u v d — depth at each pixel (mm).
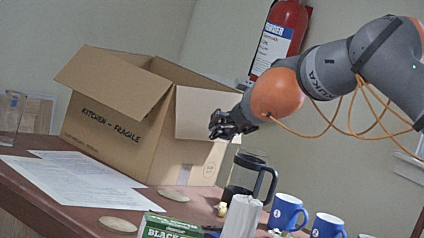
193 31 4201
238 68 4017
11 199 2646
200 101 2938
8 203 2654
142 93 2880
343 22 3692
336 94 2474
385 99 3544
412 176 3432
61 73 3067
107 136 3024
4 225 3665
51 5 3704
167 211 2704
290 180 3796
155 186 2926
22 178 2601
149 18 4056
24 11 3631
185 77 3245
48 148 2989
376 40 2264
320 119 3726
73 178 2744
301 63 2506
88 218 2435
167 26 4138
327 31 3737
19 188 2534
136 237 2401
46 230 2539
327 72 2436
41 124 3745
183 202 2842
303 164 3761
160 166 2931
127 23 3984
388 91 2281
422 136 3424
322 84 2458
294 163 3790
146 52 4104
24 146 2928
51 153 2939
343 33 3688
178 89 2868
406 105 2273
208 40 4139
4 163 2689
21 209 2615
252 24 3986
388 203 3501
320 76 2450
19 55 3678
